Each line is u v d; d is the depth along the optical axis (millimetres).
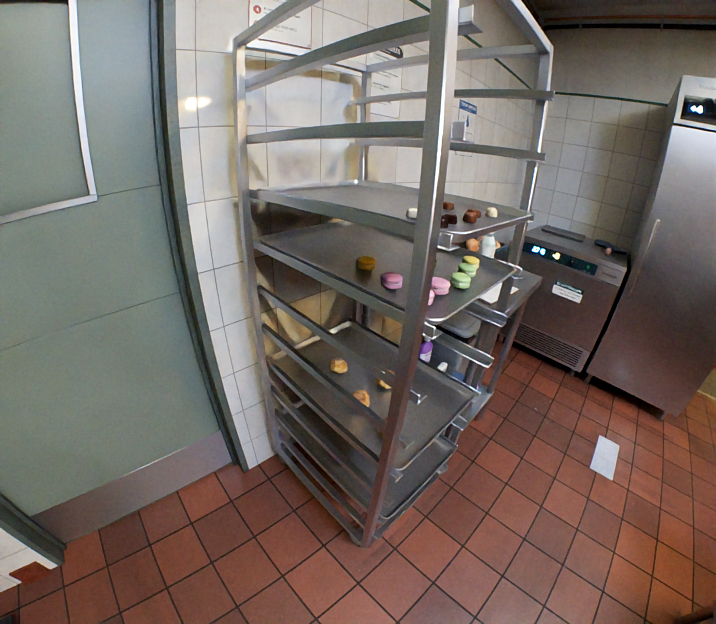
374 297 519
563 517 1005
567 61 1614
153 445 980
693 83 802
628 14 1166
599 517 964
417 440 754
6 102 398
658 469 1100
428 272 397
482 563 892
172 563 855
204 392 1067
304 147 890
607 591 687
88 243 642
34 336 604
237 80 604
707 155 870
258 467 1305
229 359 1004
